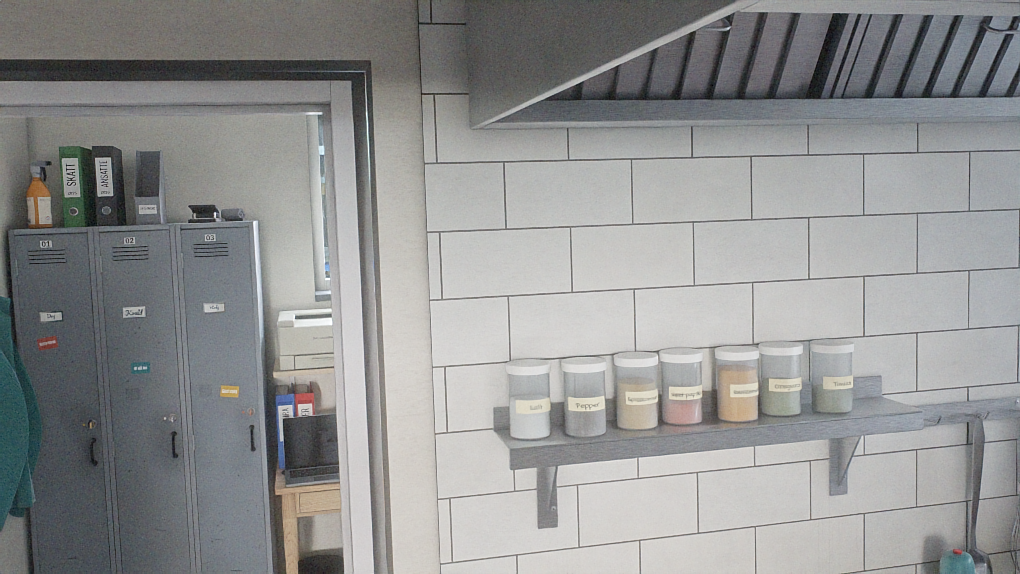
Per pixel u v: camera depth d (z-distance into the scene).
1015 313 1.593
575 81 0.847
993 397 1.594
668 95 1.329
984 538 1.611
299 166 4.168
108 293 3.600
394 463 1.374
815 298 1.503
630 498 1.455
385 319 1.355
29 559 3.630
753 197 1.465
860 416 1.411
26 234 3.520
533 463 1.297
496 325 1.386
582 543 1.442
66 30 1.231
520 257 1.386
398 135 1.340
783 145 1.470
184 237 3.649
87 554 3.652
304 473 3.826
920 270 1.544
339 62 1.335
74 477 3.621
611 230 1.416
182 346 3.685
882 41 1.346
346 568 1.403
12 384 3.094
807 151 1.483
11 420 3.100
